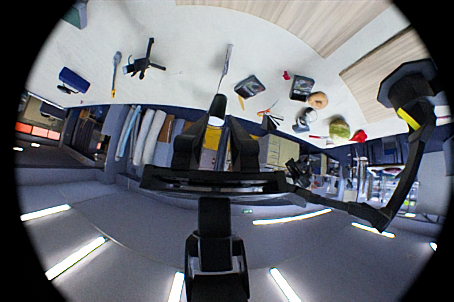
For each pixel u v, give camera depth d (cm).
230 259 5.7
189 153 8.9
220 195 6.6
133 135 206.2
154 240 80.7
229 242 6.5
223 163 265.0
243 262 5.9
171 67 23.9
